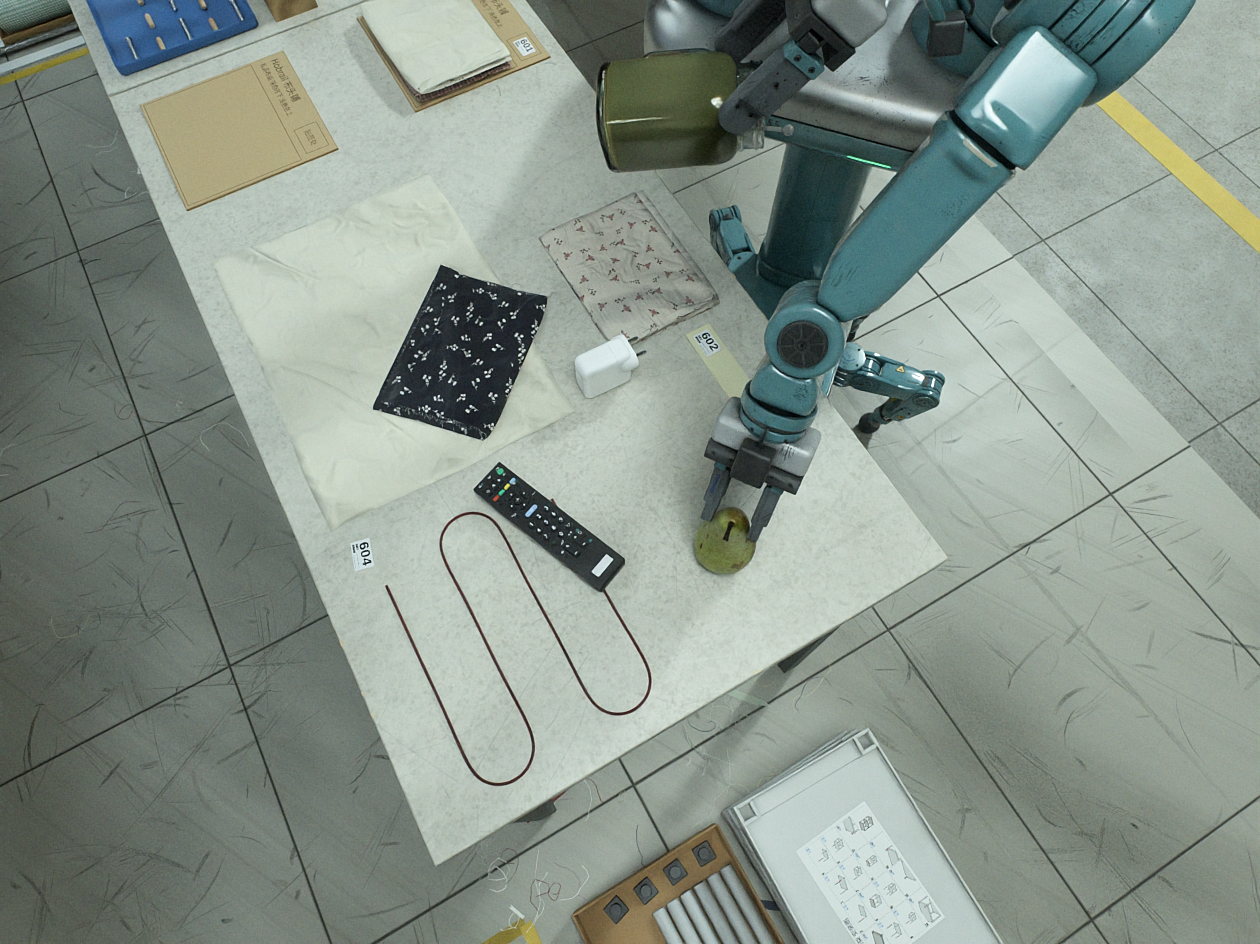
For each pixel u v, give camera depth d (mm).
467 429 959
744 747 1540
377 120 1162
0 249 2028
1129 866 1453
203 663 1614
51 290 1977
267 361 1004
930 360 1872
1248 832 1473
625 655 857
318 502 929
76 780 1530
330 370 998
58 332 1928
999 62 522
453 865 1465
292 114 1164
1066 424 1803
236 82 1191
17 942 1425
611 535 910
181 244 1078
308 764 1537
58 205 2081
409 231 1079
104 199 2089
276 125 1156
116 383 1871
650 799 1506
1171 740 1537
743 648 858
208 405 1847
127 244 2029
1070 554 1685
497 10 1245
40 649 1629
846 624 1631
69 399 1856
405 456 950
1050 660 1599
